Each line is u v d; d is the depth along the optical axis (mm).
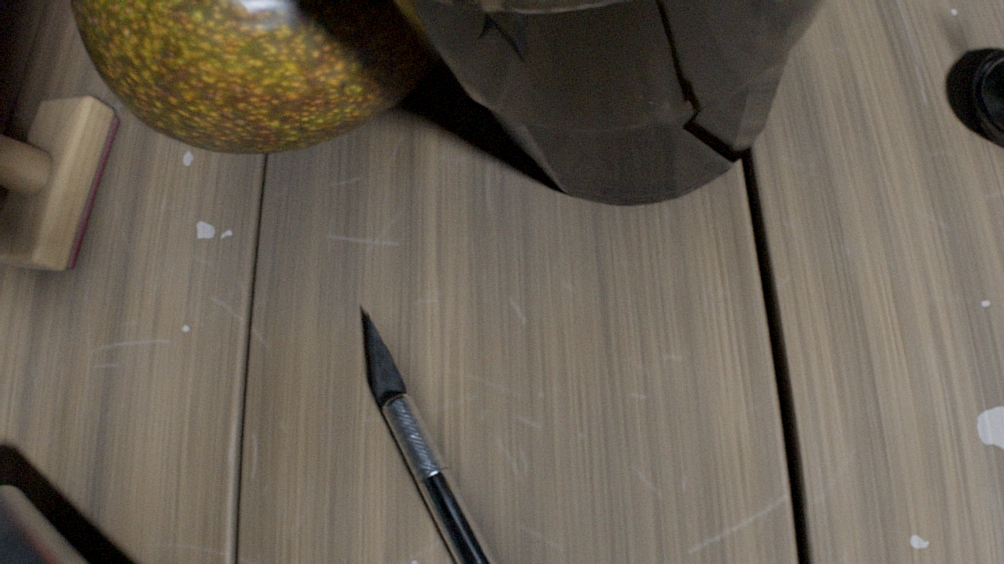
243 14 120
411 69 152
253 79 129
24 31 250
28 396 188
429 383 152
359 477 150
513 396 146
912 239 132
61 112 197
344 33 133
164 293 183
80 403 181
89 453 175
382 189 172
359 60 138
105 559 163
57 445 179
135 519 164
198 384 170
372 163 175
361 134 179
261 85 130
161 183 196
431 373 153
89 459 174
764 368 133
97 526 167
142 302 184
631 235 149
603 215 153
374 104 152
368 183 174
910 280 130
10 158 176
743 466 129
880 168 138
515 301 152
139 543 162
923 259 130
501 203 161
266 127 141
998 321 122
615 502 133
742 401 132
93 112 197
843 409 126
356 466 151
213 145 148
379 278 164
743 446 130
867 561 117
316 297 168
